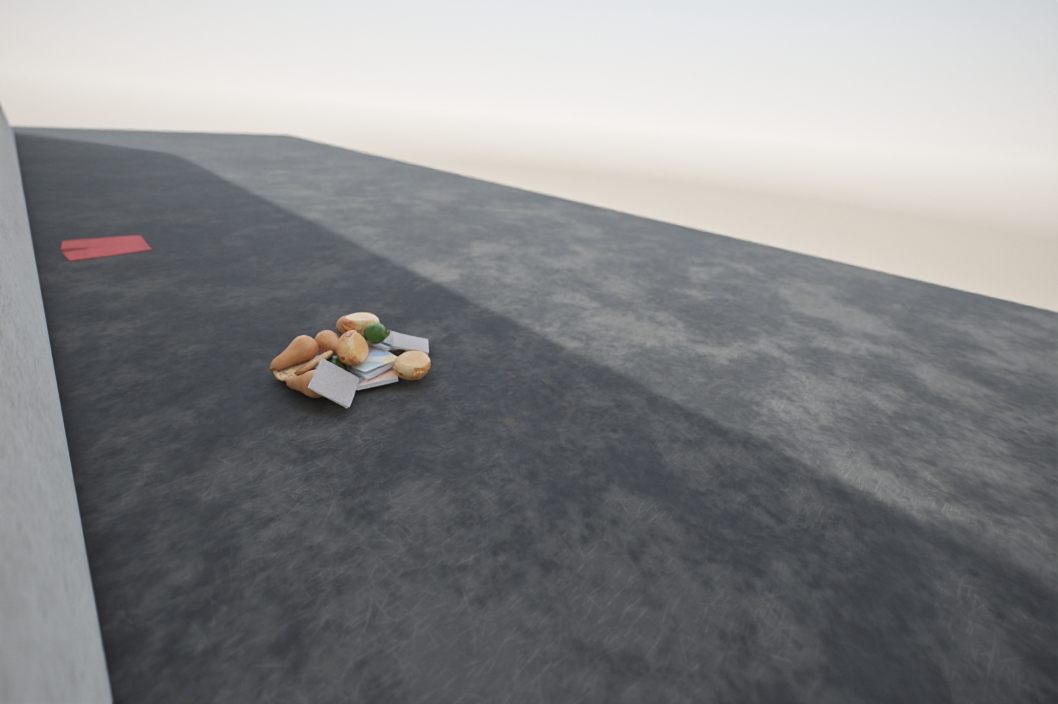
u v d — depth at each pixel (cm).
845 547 77.4
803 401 119.6
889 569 74.1
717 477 90.5
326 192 329.1
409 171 469.8
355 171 438.0
